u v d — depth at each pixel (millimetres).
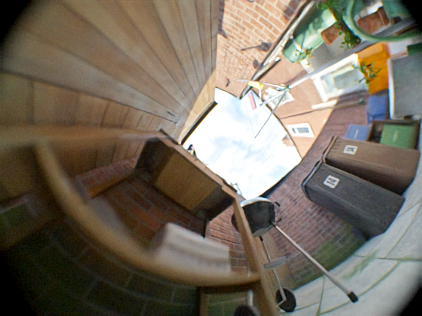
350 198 331
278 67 2042
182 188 550
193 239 212
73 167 150
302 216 1000
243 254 551
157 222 402
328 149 768
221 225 761
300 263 519
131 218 306
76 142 84
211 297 172
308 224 830
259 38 538
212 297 173
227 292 133
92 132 124
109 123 255
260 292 90
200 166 545
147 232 313
